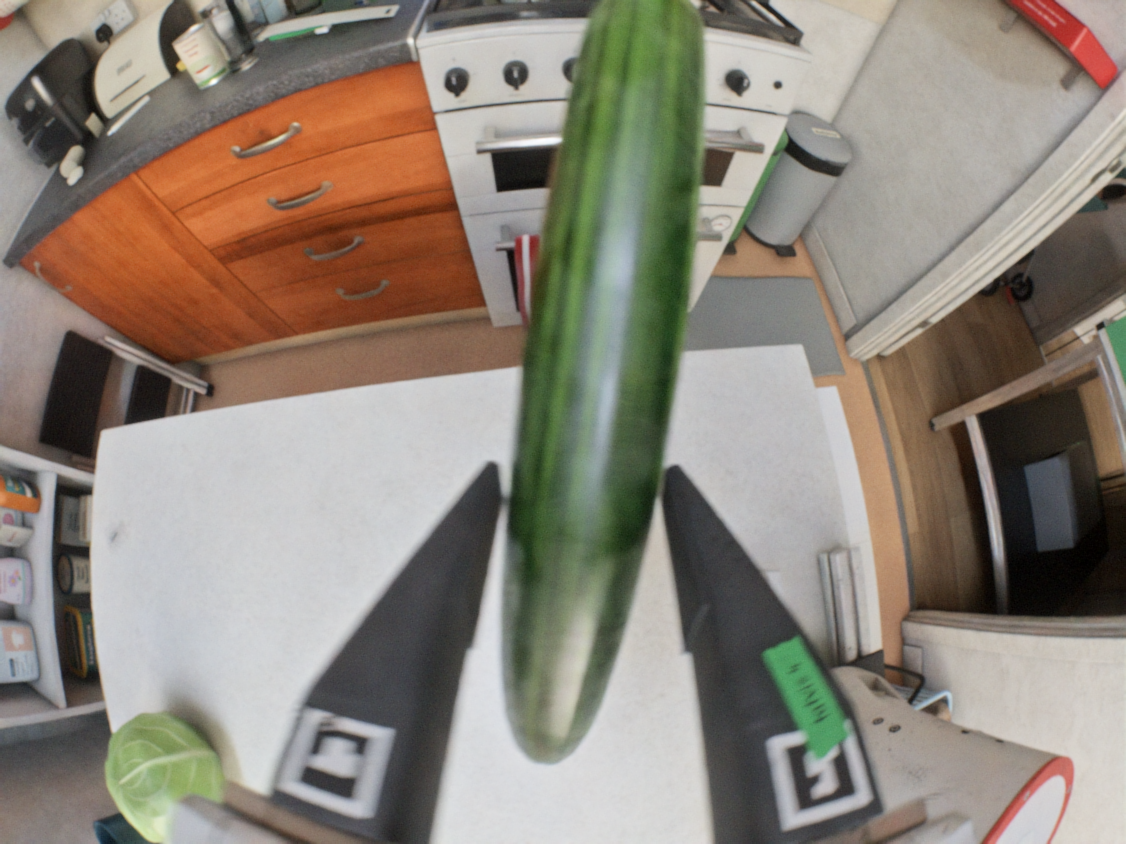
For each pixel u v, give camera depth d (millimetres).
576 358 101
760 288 1317
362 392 368
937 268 788
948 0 384
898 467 1133
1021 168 441
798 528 334
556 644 111
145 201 472
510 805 257
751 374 378
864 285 1124
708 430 361
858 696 213
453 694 73
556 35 407
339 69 391
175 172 452
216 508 328
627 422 102
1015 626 552
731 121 548
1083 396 1255
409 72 445
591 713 122
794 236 1315
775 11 420
